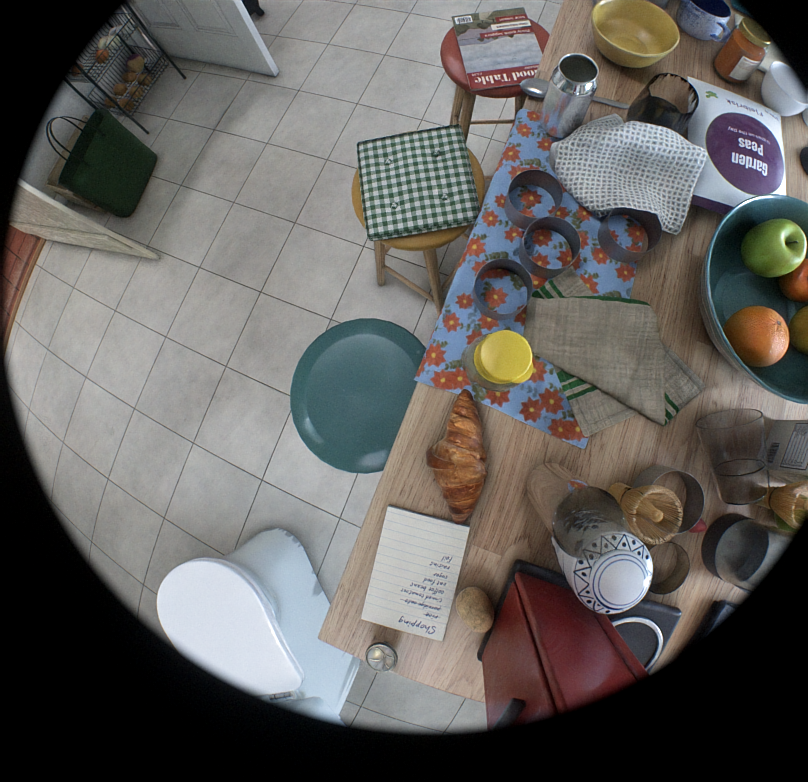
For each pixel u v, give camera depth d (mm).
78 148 1389
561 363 478
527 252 527
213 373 1451
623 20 598
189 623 831
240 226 1602
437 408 487
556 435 468
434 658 412
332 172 1634
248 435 1384
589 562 335
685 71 592
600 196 505
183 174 1697
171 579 868
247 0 1810
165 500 1340
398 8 1864
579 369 472
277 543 1187
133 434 1411
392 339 776
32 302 1604
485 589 430
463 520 440
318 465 1343
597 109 581
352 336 782
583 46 616
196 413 1417
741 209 435
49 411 1459
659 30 574
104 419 1434
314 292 1504
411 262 1507
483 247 533
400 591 429
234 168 1680
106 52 1371
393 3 1877
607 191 505
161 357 1483
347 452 727
